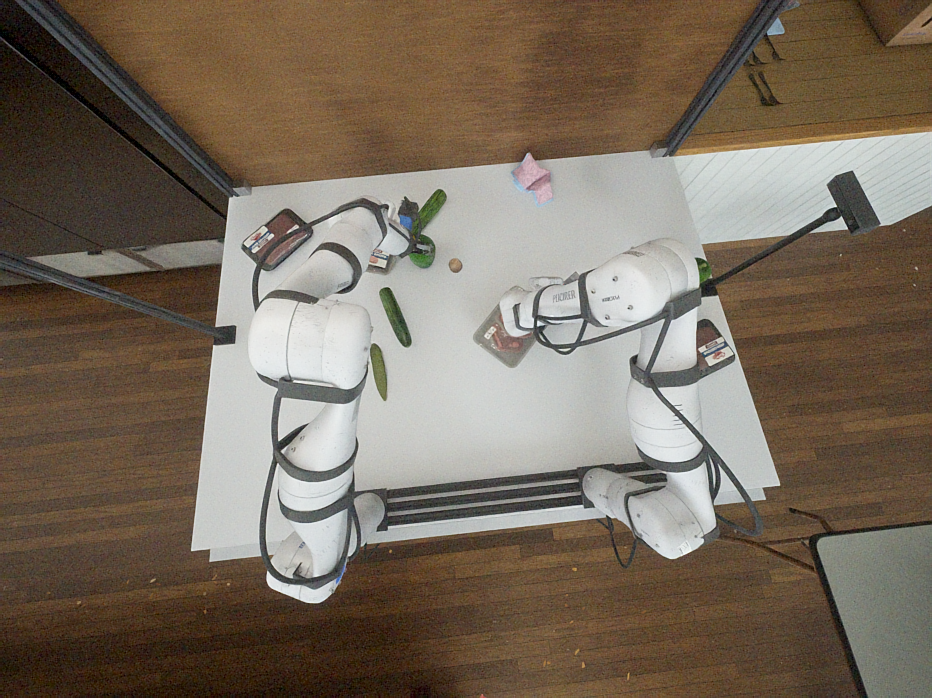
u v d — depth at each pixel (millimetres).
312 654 1388
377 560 1478
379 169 1032
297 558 458
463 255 975
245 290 951
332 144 926
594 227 995
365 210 482
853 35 1265
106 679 1372
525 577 1455
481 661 1376
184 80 728
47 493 1566
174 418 1653
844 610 790
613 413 849
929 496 1525
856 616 786
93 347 1757
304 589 445
